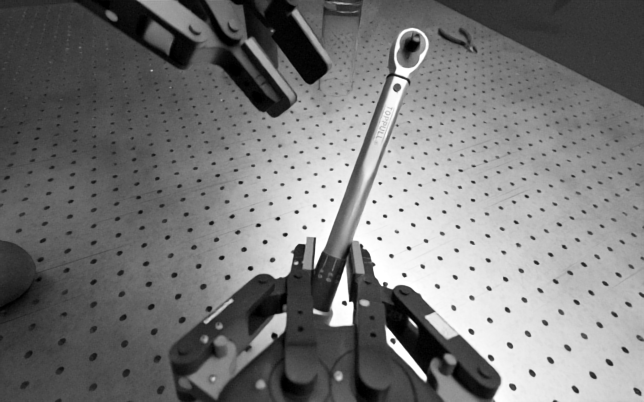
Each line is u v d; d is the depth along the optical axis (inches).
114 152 16.80
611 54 23.21
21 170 15.54
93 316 11.06
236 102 20.43
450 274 12.82
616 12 22.24
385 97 7.67
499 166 17.43
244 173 16.13
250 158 16.91
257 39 21.06
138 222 13.80
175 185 15.36
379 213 14.78
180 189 15.20
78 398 9.45
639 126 20.76
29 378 9.73
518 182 16.64
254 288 5.83
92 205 14.31
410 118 20.14
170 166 16.22
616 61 23.07
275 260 12.87
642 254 13.92
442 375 4.78
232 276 12.31
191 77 22.27
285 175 16.17
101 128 18.01
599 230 14.72
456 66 25.50
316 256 13.08
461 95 22.36
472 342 11.07
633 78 22.49
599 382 10.41
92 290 11.68
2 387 9.55
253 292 5.73
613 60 23.21
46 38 25.27
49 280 11.86
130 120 18.84
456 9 34.02
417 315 5.52
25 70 21.85
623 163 18.11
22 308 11.13
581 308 12.10
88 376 9.84
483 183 16.46
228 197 15.01
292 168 16.81
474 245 13.82
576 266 13.35
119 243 13.06
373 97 21.62
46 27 26.65
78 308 11.22
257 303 5.61
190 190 15.19
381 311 5.28
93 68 22.47
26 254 11.20
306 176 16.20
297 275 6.19
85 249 12.80
